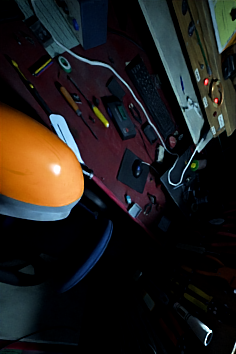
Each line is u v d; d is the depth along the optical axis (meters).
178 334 0.388
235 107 0.513
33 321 0.580
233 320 0.308
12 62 0.360
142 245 1.166
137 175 0.640
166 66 0.453
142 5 0.377
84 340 0.683
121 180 0.611
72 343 0.610
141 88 0.594
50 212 0.186
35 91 0.391
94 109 0.491
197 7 0.344
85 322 0.806
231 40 0.385
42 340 0.534
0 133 0.101
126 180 0.626
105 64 0.502
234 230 0.518
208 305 0.372
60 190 0.155
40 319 0.610
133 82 0.578
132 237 1.504
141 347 0.414
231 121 0.509
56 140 0.136
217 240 0.546
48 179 0.136
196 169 0.718
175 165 0.670
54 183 0.143
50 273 1.010
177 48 0.465
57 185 0.147
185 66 0.499
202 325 0.329
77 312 0.821
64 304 0.807
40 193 0.145
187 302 0.441
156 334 0.438
